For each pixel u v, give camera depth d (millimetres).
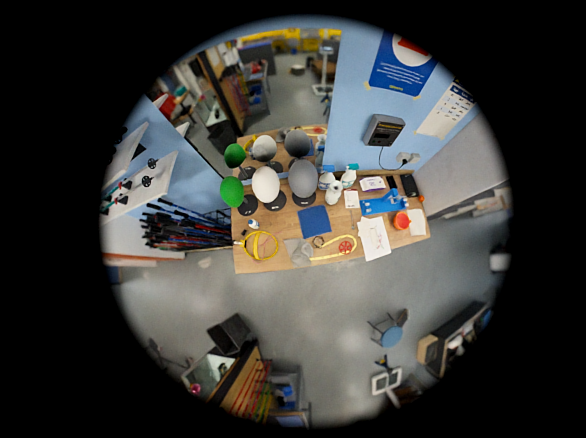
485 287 1571
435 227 1912
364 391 1272
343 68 307
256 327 1607
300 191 752
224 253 1835
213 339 1126
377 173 1078
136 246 896
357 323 1621
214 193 1017
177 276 1727
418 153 820
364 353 1491
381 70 295
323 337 1582
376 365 1416
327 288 1745
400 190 1072
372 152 831
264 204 1031
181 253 1688
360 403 1188
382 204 1031
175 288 1676
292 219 1015
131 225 856
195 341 1471
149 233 781
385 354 1459
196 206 1146
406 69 265
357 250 968
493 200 983
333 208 1033
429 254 1814
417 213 1017
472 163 493
